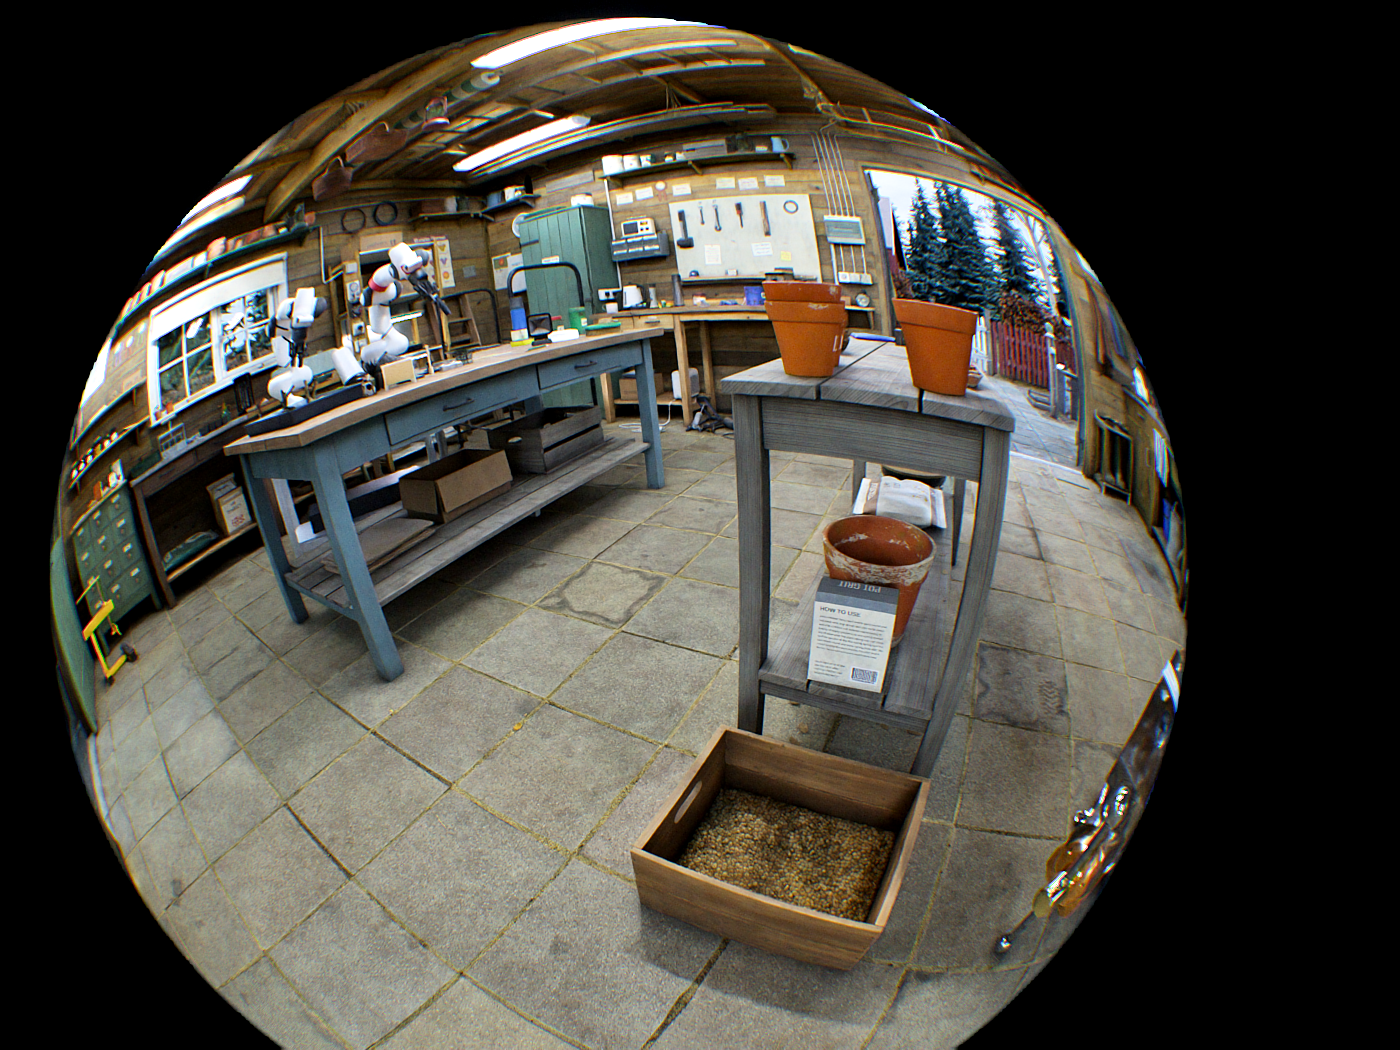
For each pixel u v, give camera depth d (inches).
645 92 84.15
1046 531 73.93
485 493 82.52
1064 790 31.31
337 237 119.46
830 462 111.41
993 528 25.26
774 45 38.73
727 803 39.78
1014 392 208.56
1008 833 30.71
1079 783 30.88
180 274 69.22
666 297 149.89
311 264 116.19
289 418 50.75
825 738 45.88
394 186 125.58
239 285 95.49
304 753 50.23
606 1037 24.15
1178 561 45.16
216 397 105.29
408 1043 22.17
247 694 60.33
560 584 77.04
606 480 114.17
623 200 137.07
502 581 79.87
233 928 27.70
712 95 83.79
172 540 102.86
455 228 156.93
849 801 34.94
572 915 33.69
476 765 48.27
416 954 30.14
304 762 48.96
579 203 135.58
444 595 78.31
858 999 23.06
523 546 89.86
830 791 35.54
